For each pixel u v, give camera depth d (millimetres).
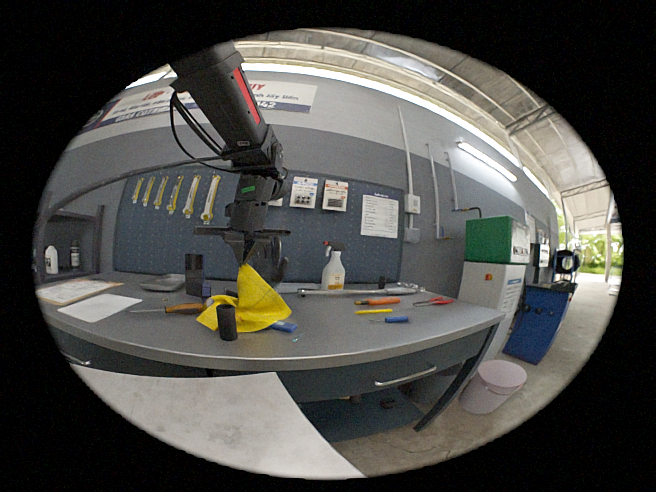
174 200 661
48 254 256
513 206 1503
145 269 636
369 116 961
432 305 532
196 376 197
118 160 554
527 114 1177
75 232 497
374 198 915
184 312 316
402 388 844
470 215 1228
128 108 445
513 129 1675
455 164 1185
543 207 2000
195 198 690
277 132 817
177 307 312
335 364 245
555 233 2344
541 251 967
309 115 854
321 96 860
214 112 123
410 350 285
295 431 81
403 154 1035
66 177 384
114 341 147
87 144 397
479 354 397
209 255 726
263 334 300
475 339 370
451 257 1172
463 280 992
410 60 963
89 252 551
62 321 102
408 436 389
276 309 397
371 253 925
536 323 853
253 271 334
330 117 890
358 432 381
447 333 312
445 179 1143
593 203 2740
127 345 155
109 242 603
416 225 1070
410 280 1076
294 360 228
